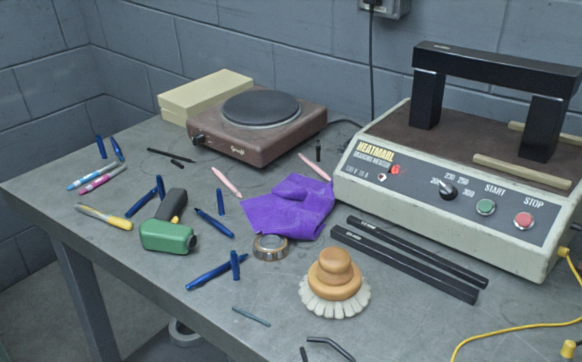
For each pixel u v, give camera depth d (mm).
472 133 1040
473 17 1106
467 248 925
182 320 911
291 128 1216
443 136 1035
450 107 1228
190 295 887
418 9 1171
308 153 1249
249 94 1336
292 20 1404
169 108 1375
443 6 1134
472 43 1131
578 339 798
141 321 2001
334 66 1384
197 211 1060
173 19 1711
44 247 2238
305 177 1161
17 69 1925
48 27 1958
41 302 2108
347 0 1272
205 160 1238
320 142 1290
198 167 1214
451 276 903
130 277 970
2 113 1935
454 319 829
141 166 1225
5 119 1949
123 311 2046
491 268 917
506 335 804
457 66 959
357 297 844
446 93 1218
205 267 940
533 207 873
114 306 2069
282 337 809
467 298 848
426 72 999
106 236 1022
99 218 1058
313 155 1241
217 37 1619
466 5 1104
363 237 961
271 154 1180
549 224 854
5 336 1984
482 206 892
